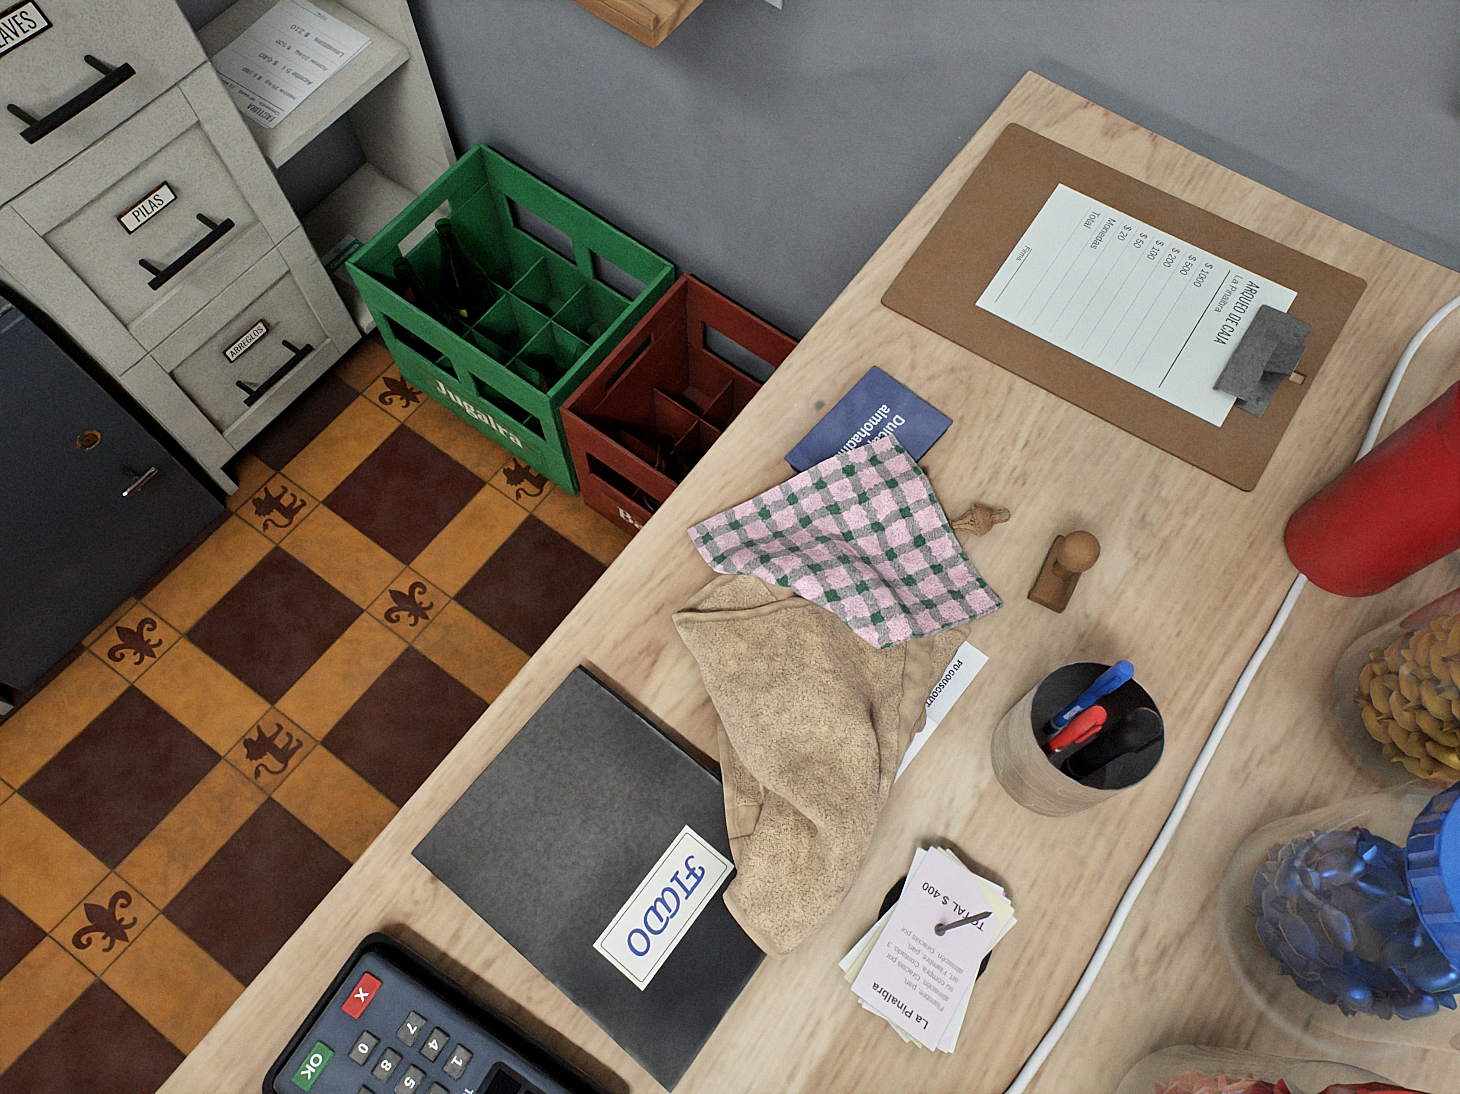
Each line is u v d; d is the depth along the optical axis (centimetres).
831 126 125.0
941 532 77.3
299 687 170.2
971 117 111.4
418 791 70.2
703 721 72.3
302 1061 60.6
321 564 178.7
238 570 178.1
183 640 173.1
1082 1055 64.7
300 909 157.0
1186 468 80.8
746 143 136.9
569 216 172.7
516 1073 60.4
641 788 68.8
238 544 179.9
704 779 69.1
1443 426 62.0
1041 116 94.6
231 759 165.5
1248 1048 65.1
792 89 124.4
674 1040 63.0
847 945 66.8
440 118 170.7
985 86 107.5
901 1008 63.6
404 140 182.0
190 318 152.1
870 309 86.3
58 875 158.8
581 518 182.9
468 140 182.5
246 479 184.7
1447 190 89.3
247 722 167.9
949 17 104.1
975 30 103.4
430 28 163.4
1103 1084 64.1
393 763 165.5
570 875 66.6
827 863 64.0
